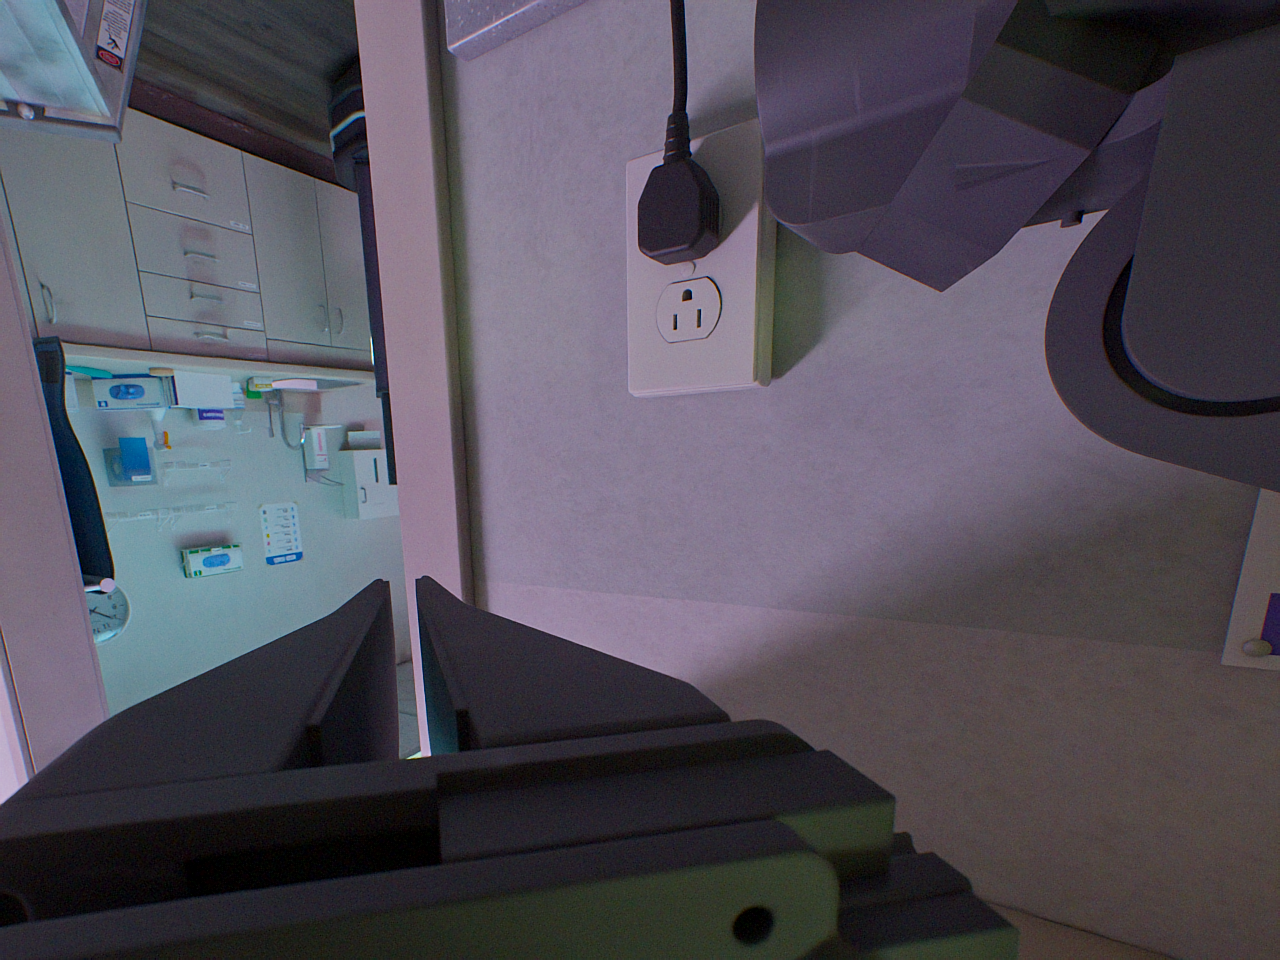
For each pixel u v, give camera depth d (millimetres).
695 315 333
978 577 312
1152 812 295
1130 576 281
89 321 2090
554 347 414
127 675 2799
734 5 319
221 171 2370
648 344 351
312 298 2714
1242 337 114
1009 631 309
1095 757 302
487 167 414
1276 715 267
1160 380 121
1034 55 127
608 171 371
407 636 4099
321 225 2712
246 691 64
